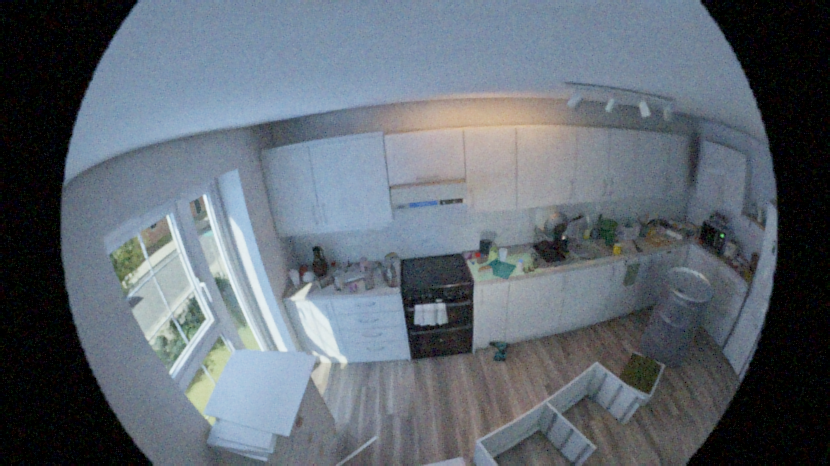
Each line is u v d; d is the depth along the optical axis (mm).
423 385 2444
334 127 2463
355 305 2449
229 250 2005
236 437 959
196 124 896
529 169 2367
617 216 2924
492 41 442
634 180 2445
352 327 2538
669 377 1799
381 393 2379
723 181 1963
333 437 1912
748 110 356
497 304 2527
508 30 368
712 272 2057
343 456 1739
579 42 392
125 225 931
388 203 2414
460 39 429
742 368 1059
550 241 2956
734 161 1695
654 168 2406
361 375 2598
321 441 1563
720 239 2005
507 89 1537
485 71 821
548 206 2645
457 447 1792
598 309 2670
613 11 217
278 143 2473
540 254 2677
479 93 1859
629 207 2893
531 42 434
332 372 2636
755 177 1428
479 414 2070
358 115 2439
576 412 1869
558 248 2451
